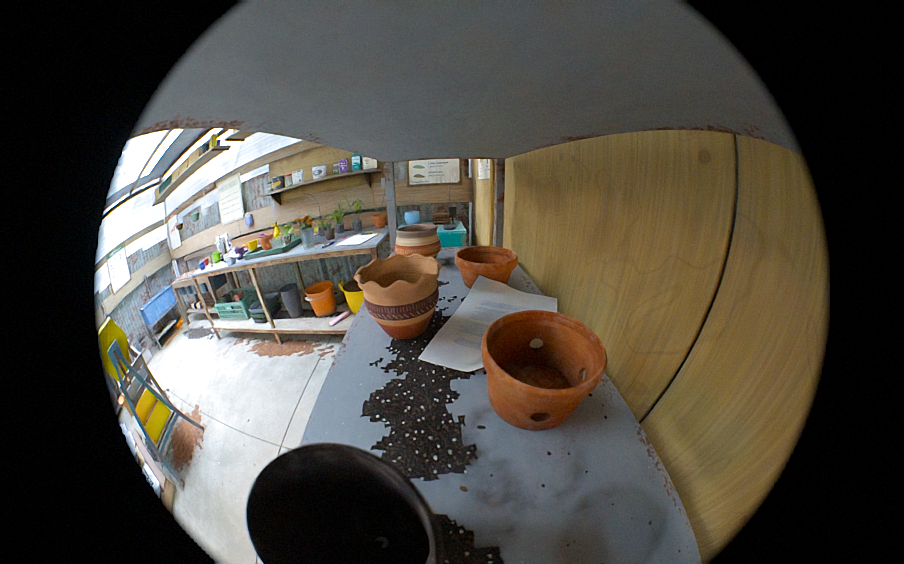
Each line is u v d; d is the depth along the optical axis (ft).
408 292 1.102
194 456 1.373
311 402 4.008
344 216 6.418
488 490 0.570
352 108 0.553
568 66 0.300
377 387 0.991
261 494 0.210
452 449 0.719
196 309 5.971
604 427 0.734
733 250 0.388
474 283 1.815
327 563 0.186
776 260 0.184
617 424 0.731
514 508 0.498
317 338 6.084
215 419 2.638
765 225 0.213
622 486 0.474
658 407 0.745
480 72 0.395
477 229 6.098
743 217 0.311
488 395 0.920
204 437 2.016
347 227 6.591
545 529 0.407
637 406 0.900
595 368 0.745
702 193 0.485
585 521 0.397
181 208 4.407
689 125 0.320
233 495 1.316
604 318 1.274
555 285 1.958
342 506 0.414
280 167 5.325
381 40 0.217
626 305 1.066
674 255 0.706
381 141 1.190
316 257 4.581
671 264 0.730
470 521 0.465
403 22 0.173
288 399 3.936
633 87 0.288
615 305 1.164
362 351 1.219
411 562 0.305
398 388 0.990
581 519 0.409
